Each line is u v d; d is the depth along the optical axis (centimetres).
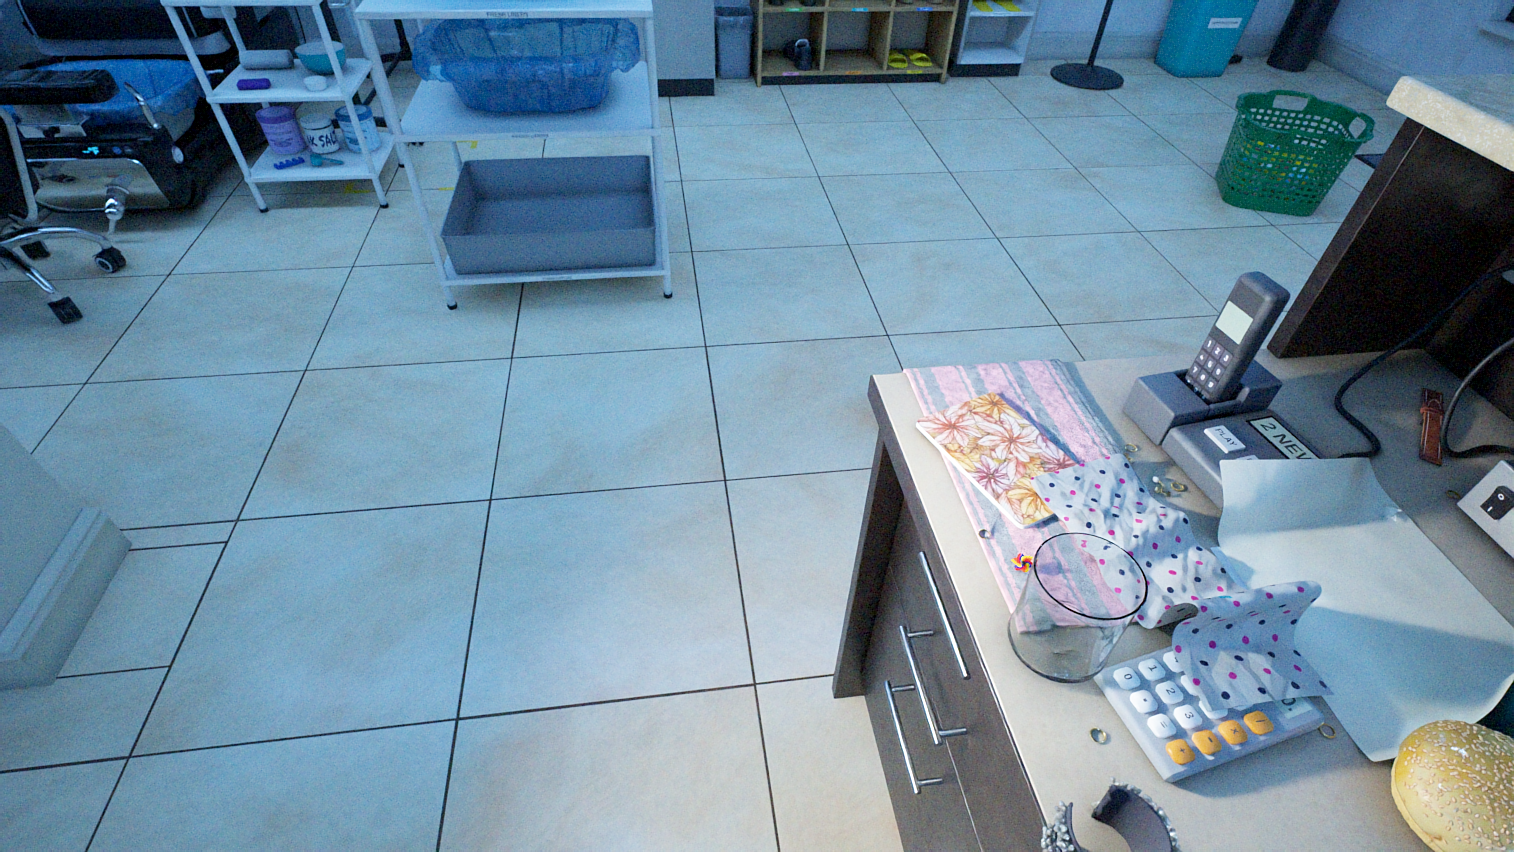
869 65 374.4
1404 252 84.8
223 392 196.9
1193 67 393.6
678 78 343.2
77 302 223.0
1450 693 61.8
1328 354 94.7
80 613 146.0
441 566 159.9
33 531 138.6
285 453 182.0
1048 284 247.8
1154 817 49.9
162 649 144.1
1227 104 371.7
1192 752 56.0
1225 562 70.8
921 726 101.6
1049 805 54.5
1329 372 92.5
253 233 254.4
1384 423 85.9
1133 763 56.9
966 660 65.8
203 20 261.8
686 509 173.5
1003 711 59.6
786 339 221.5
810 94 363.1
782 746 134.6
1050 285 247.4
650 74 188.7
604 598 155.6
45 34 254.9
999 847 78.1
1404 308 91.0
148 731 132.7
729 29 357.0
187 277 234.3
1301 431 84.5
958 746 87.9
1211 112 363.1
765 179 296.2
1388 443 83.5
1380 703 61.0
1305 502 73.7
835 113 347.0
